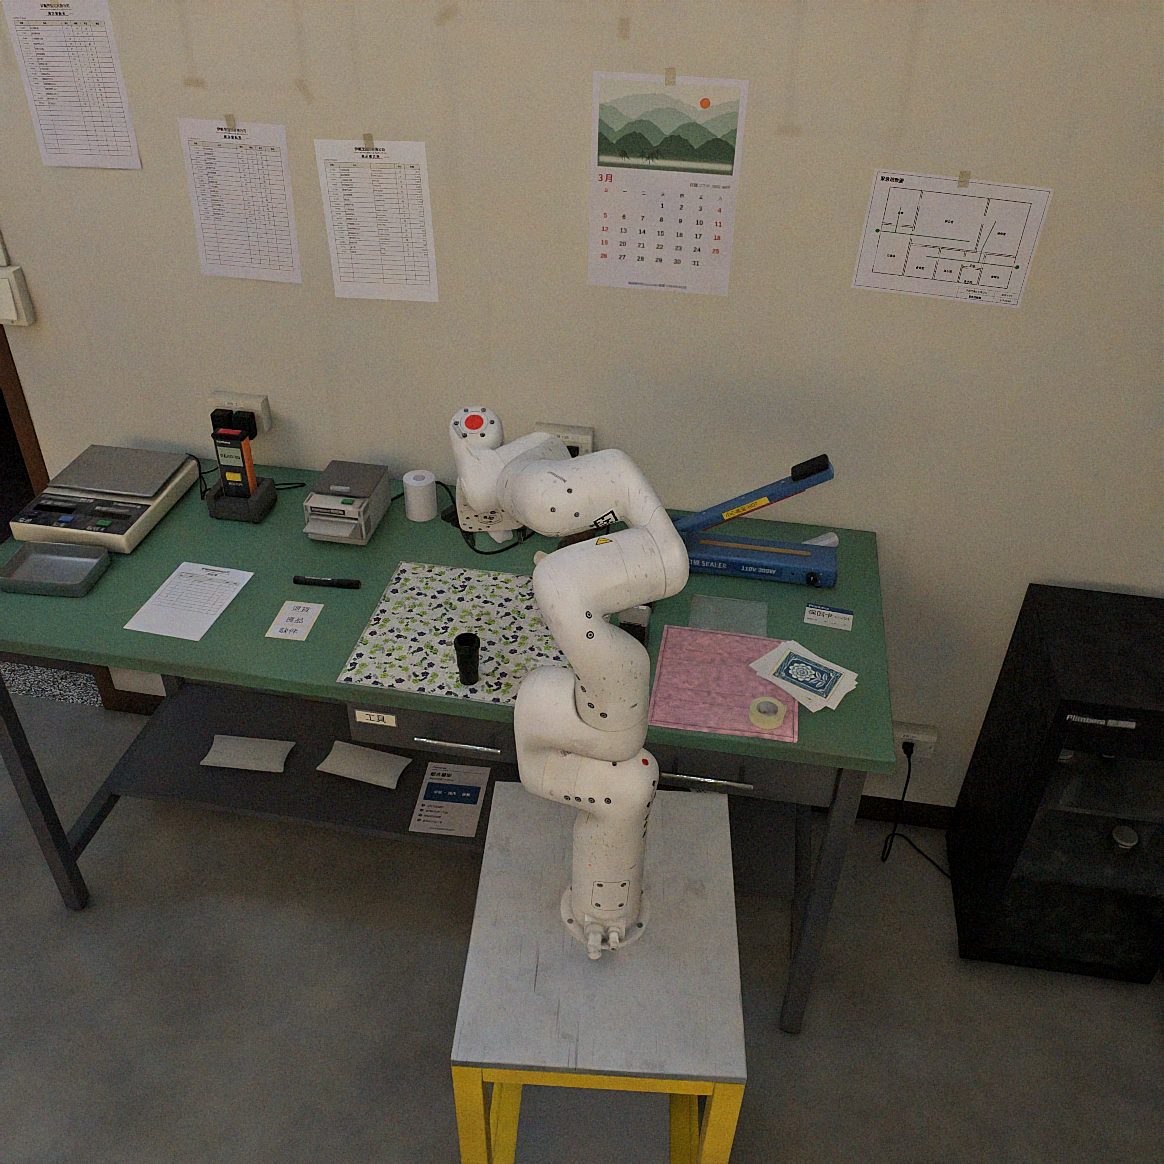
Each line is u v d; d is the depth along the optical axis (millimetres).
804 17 1671
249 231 2041
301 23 1804
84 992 2221
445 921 2391
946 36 1651
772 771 1757
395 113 1866
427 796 2439
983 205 1787
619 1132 1696
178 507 2192
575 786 1293
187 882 2459
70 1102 2028
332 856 2532
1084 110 1676
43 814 2194
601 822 1317
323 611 1921
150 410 2323
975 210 1794
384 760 2475
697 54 1729
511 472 1275
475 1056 1305
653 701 1741
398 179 1934
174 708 2657
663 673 1798
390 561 2052
